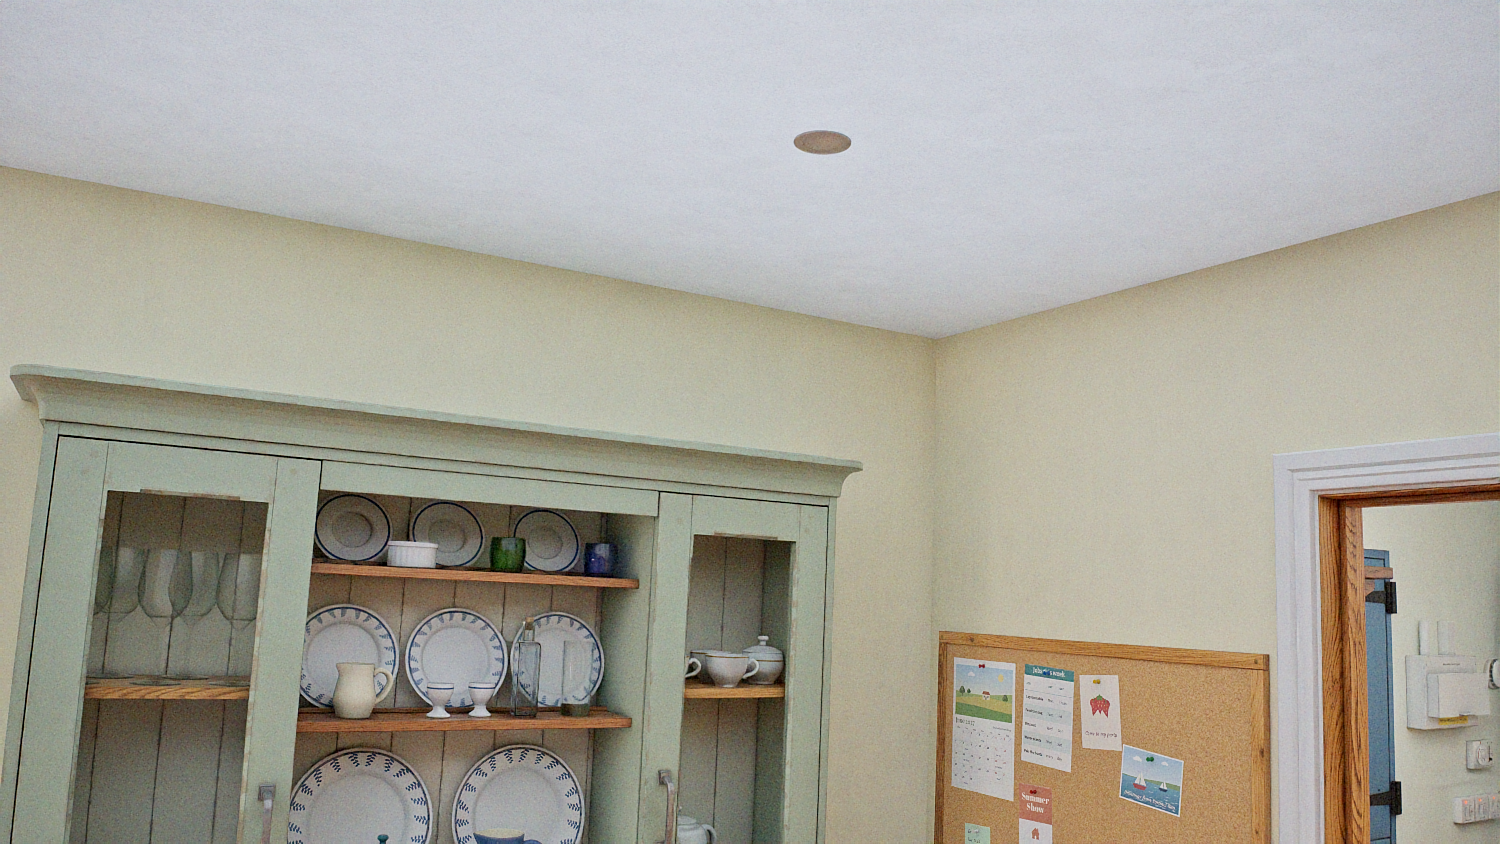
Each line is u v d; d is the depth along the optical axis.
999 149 1.663
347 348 2.151
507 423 1.960
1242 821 1.959
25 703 1.610
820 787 2.261
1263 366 2.052
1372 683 3.715
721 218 2.031
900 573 2.759
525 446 2.012
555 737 2.257
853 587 2.684
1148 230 1.988
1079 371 2.454
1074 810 2.298
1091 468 2.391
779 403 2.636
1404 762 3.765
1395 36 1.271
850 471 2.348
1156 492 2.234
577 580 2.123
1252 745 1.956
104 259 1.951
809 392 2.682
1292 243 2.018
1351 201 1.796
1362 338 1.887
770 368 2.634
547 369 2.354
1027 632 2.499
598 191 1.917
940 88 1.472
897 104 1.527
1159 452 2.239
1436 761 3.867
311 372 2.112
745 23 1.324
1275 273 2.051
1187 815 2.060
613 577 2.287
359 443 1.871
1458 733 3.959
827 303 2.592
